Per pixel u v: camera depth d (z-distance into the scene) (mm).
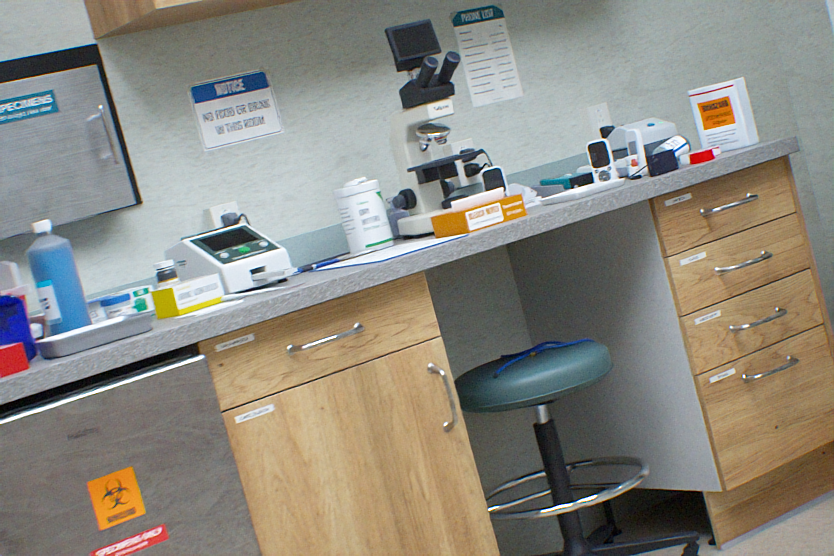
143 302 3471
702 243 3814
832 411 4019
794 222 3991
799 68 4800
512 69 4273
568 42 4388
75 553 2864
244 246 3458
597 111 4378
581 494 4304
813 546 3721
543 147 4314
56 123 3461
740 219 3889
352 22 4006
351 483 3235
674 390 3852
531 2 4326
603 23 4462
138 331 3043
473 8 4217
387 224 3741
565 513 3736
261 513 3119
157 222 3676
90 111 3506
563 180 4002
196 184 3737
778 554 3729
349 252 3858
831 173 4810
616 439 4073
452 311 4113
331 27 3971
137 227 3648
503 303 4204
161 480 2964
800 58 4787
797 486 4025
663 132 4170
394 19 4076
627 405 4004
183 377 3003
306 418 3188
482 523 3406
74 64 3578
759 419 3877
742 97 3996
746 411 3855
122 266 3621
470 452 3401
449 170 3741
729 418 3823
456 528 3368
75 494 2871
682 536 3742
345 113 3976
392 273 3276
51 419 2856
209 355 3080
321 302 3180
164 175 3694
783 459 3913
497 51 4249
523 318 4237
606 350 3680
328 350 3227
